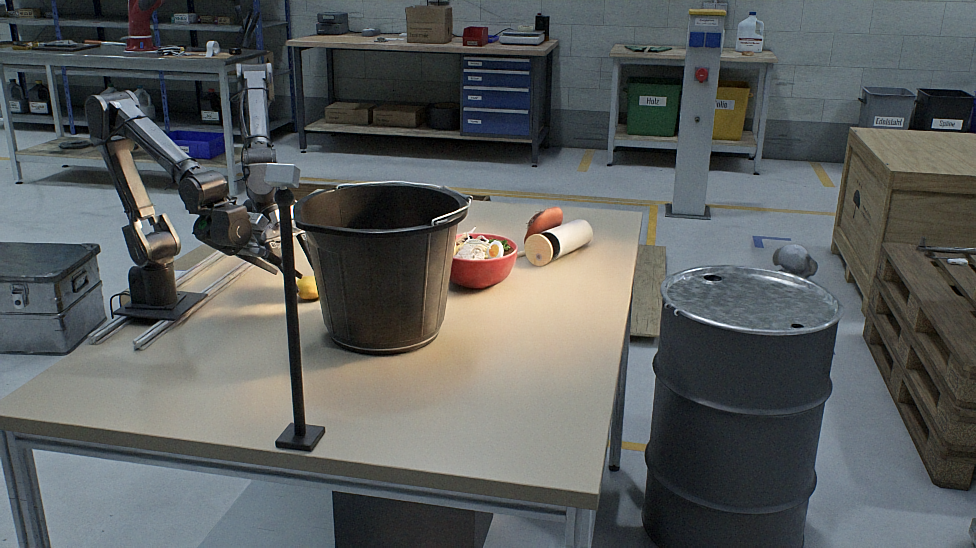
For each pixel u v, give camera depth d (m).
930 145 4.355
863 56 6.710
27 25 7.990
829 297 2.375
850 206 4.668
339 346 1.714
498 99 6.613
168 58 5.505
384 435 1.410
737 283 2.491
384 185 1.832
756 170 6.594
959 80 6.636
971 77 6.613
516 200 5.864
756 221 5.496
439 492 1.337
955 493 2.782
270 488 2.362
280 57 7.623
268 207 1.935
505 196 5.950
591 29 7.034
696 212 5.555
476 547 2.054
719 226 5.387
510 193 6.023
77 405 1.486
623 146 7.301
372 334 1.651
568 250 2.203
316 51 7.541
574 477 1.307
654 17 6.910
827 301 2.374
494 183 6.268
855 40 6.683
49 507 2.647
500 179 6.376
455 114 6.941
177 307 1.818
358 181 6.263
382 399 1.520
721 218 5.545
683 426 2.338
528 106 6.586
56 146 6.153
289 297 1.299
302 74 6.889
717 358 2.213
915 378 3.160
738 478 2.298
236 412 1.471
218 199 1.676
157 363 1.636
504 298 1.959
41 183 6.092
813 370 2.223
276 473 1.398
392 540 2.066
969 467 2.767
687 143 5.421
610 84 7.151
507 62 6.506
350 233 1.539
